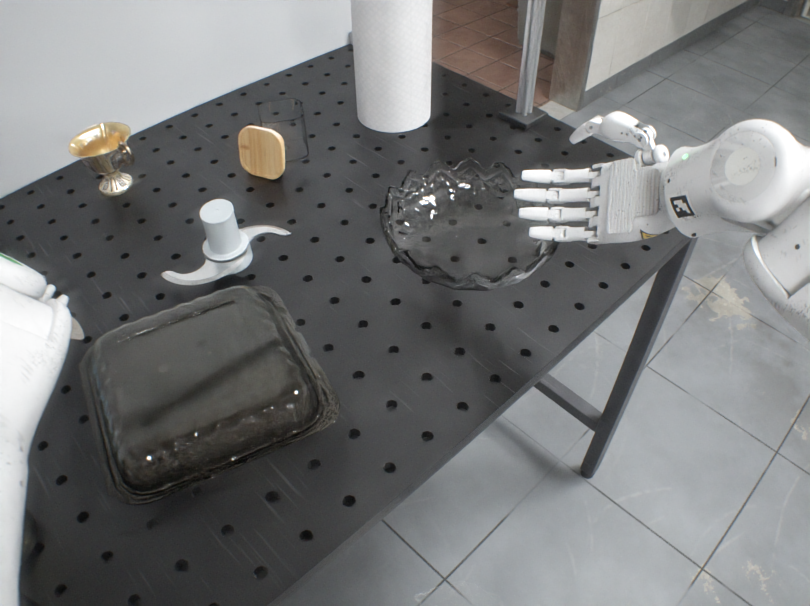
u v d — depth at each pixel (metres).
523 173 0.647
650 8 2.641
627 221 0.560
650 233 0.552
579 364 1.712
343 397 0.657
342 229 0.844
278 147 0.889
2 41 0.789
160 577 0.522
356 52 0.942
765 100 2.782
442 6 3.491
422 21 0.894
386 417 0.640
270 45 1.123
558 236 0.630
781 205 0.417
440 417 0.640
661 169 0.535
